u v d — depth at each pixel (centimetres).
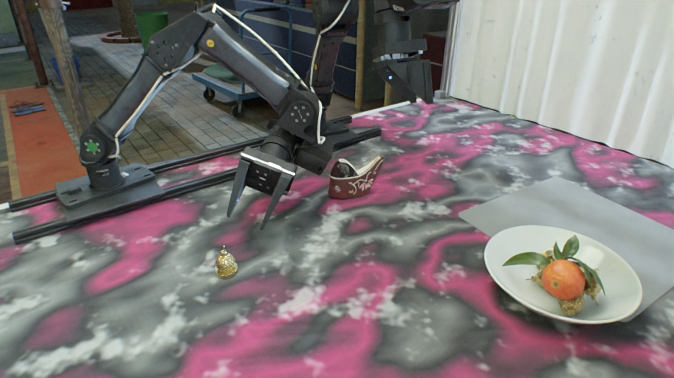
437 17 361.9
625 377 53.9
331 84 107.5
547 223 85.5
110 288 67.1
